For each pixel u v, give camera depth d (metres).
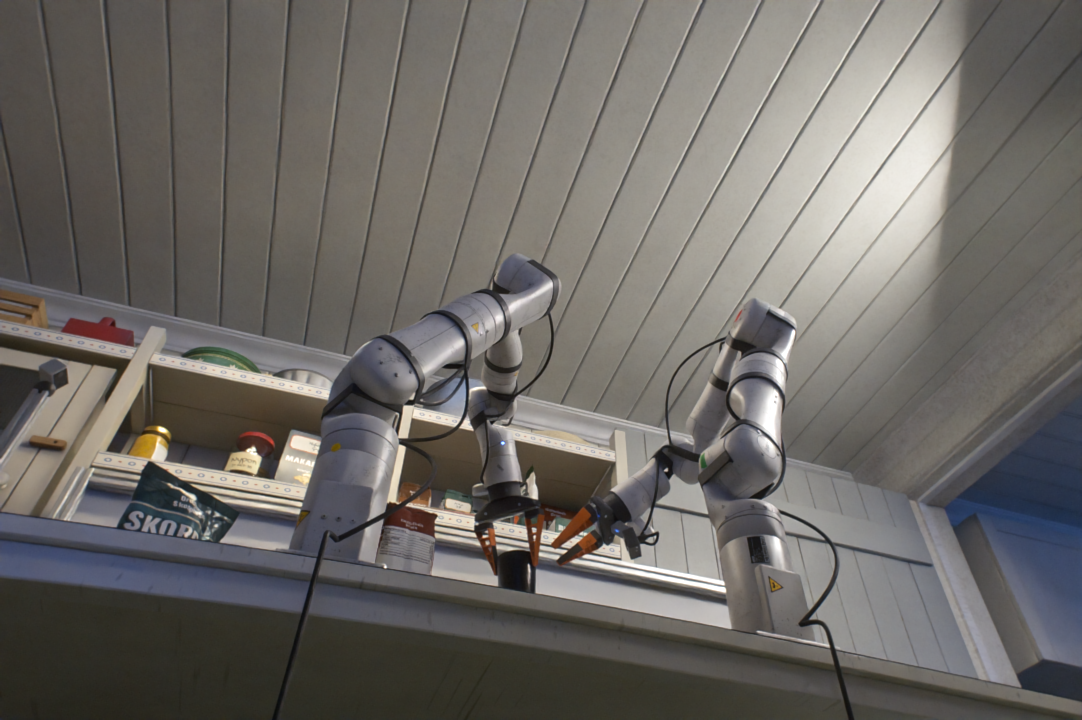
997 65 1.826
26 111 1.916
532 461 2.224
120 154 1.990
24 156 1.998
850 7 1.732
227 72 1.842
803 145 1.956
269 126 1.928
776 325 1.467
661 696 0.975
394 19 1.748
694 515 2.295
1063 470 2.854
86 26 1.775
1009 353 2.389
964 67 1.827
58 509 1.557
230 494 1.683
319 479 0.894
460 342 1.131
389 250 2.183
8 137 1.964
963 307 2.325
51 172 2.027
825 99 1.874
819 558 2.345
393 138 1.946
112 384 2.003
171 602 0.743
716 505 1.103
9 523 0.728
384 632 0.790
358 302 2.317
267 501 1.699
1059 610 2.574
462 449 2.187
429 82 1.846
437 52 1.797
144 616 0.830
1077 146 1.969
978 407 2.456
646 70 1.823
